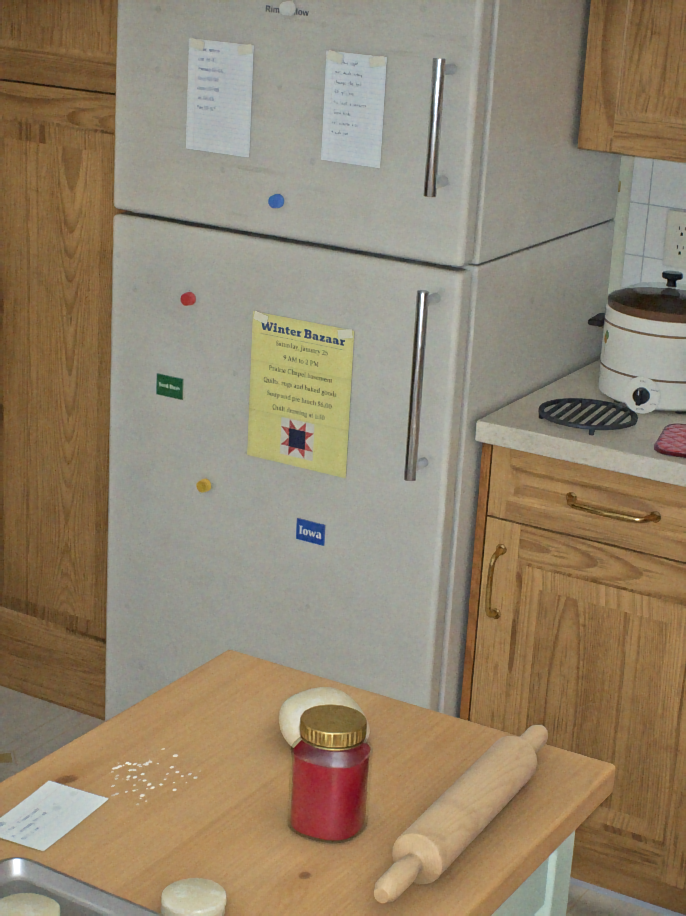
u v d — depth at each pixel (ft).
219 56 10.712
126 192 11.298
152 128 11.083
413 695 11.103
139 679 12.209
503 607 11.089
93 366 12.364
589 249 11.845
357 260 10.574
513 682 11.212
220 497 11.493
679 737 10.689
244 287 11.018
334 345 10.784
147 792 6.477
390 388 10.664
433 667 11.025
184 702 7.189
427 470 10.669
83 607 12.939
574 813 6.568
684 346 10.914
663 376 10.974
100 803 6.375
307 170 10.597
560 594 10.872
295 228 10.733
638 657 10.705
